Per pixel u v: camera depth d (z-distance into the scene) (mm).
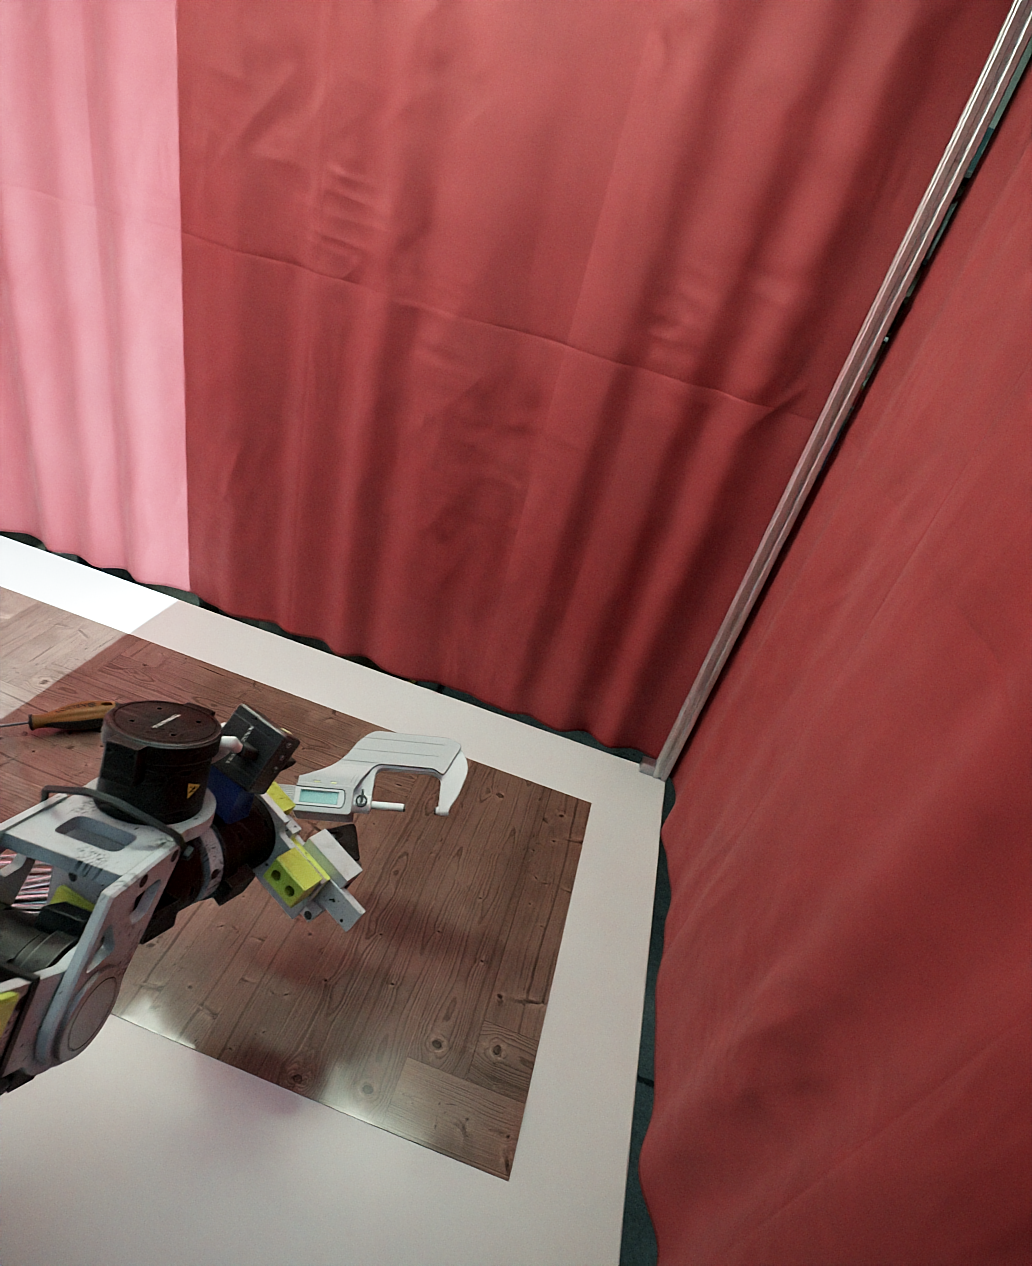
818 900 433
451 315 747
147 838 359
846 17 562
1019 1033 244
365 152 697
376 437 840
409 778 853
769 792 575
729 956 542
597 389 749
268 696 913
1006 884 284
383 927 683
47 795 370
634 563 850
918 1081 290
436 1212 507
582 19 605
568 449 792
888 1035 332
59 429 961
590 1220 524
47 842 332
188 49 694
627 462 790
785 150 613
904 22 550
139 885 330
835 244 637
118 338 867
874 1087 327
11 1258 431
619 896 782
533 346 756
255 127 704
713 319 693
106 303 858
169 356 871
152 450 941
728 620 815
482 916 719
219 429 891
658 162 635
